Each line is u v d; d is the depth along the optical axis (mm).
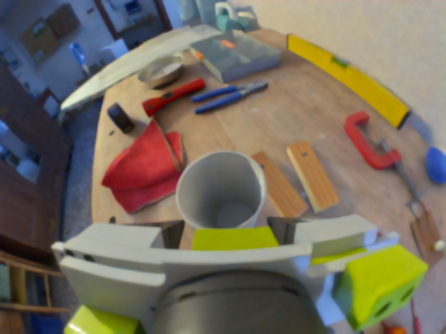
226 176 208
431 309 85
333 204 212
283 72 409
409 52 193
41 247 921
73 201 1472
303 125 311
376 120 283
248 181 198
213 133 341
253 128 328
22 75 1497
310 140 291
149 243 74
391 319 113
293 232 94
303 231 81
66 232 1293
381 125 275
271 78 403
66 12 1329
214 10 855
